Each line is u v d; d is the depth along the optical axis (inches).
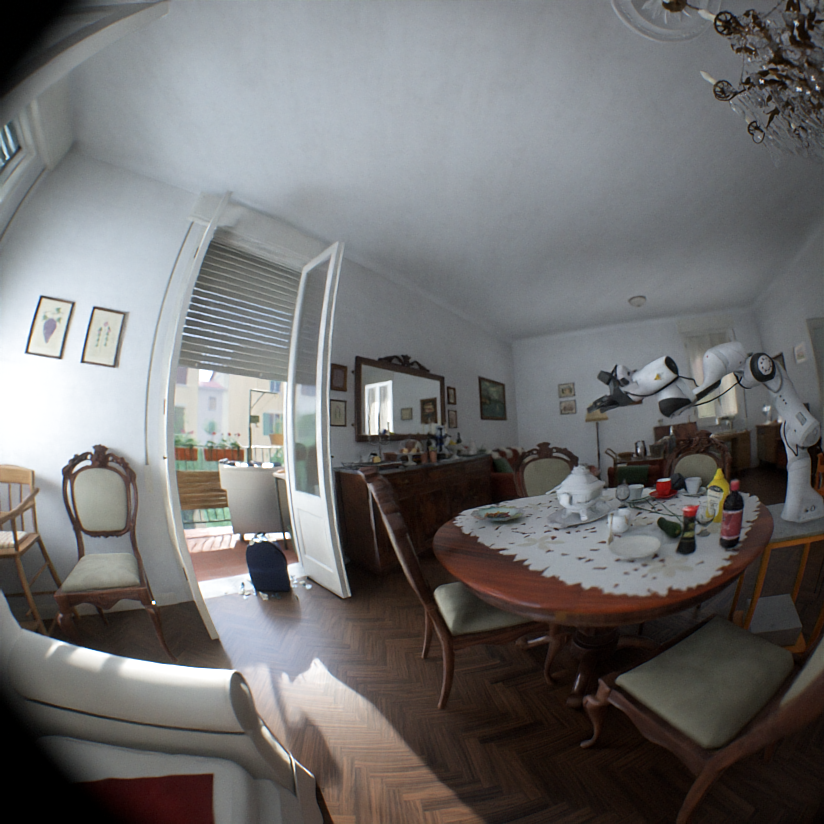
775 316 120.89
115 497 23.58
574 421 222.37
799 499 21.32
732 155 44.58
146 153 21.27
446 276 139.37
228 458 106.85
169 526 37.91
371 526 81.60
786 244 74.63
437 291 154.61
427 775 12.00
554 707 25.08
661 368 31.40
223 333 65.61
